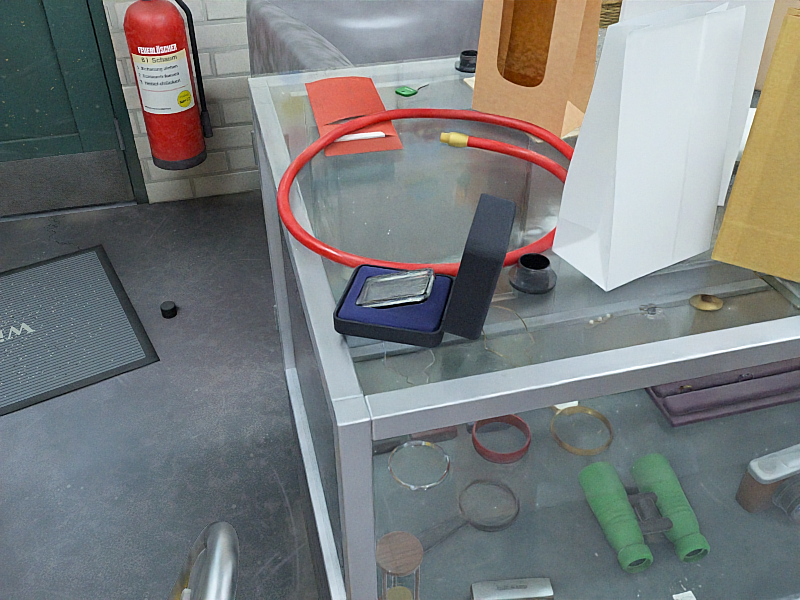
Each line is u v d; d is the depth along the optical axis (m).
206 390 1.837
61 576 1.446
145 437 1.720
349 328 0.579
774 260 0.635
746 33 0.652
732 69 0.591
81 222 2.432
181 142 2.230
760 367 0.896
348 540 0.604
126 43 2.202
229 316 2.058
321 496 1.073
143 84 2.122
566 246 0.662
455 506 1.073
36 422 1.756
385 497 1.086
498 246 0.514
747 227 0.632
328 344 0.589
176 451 1.687
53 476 1.633
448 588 0.974
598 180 0.615
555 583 0.979
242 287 2.160
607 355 0.578
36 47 2.177
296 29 1.720
